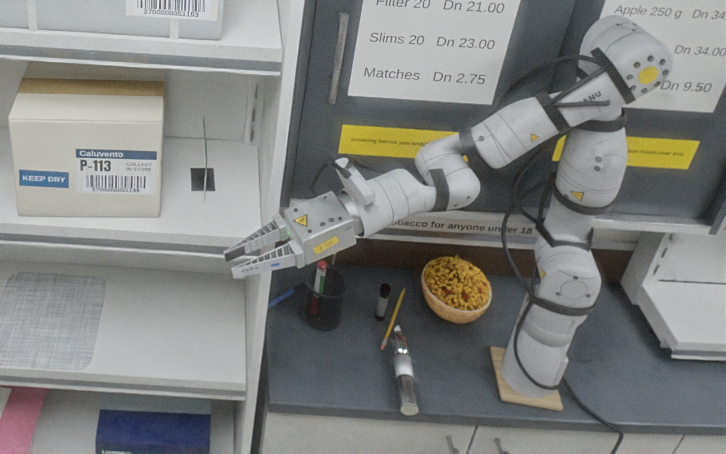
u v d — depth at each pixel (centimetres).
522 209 120.5
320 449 136.1
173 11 97.7
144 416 148.8
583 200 112.0
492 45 111.5
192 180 126.1
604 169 108.4
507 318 147.5
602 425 128.2
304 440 135.0
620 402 131.7
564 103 100.8
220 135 137.4
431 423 131.6
